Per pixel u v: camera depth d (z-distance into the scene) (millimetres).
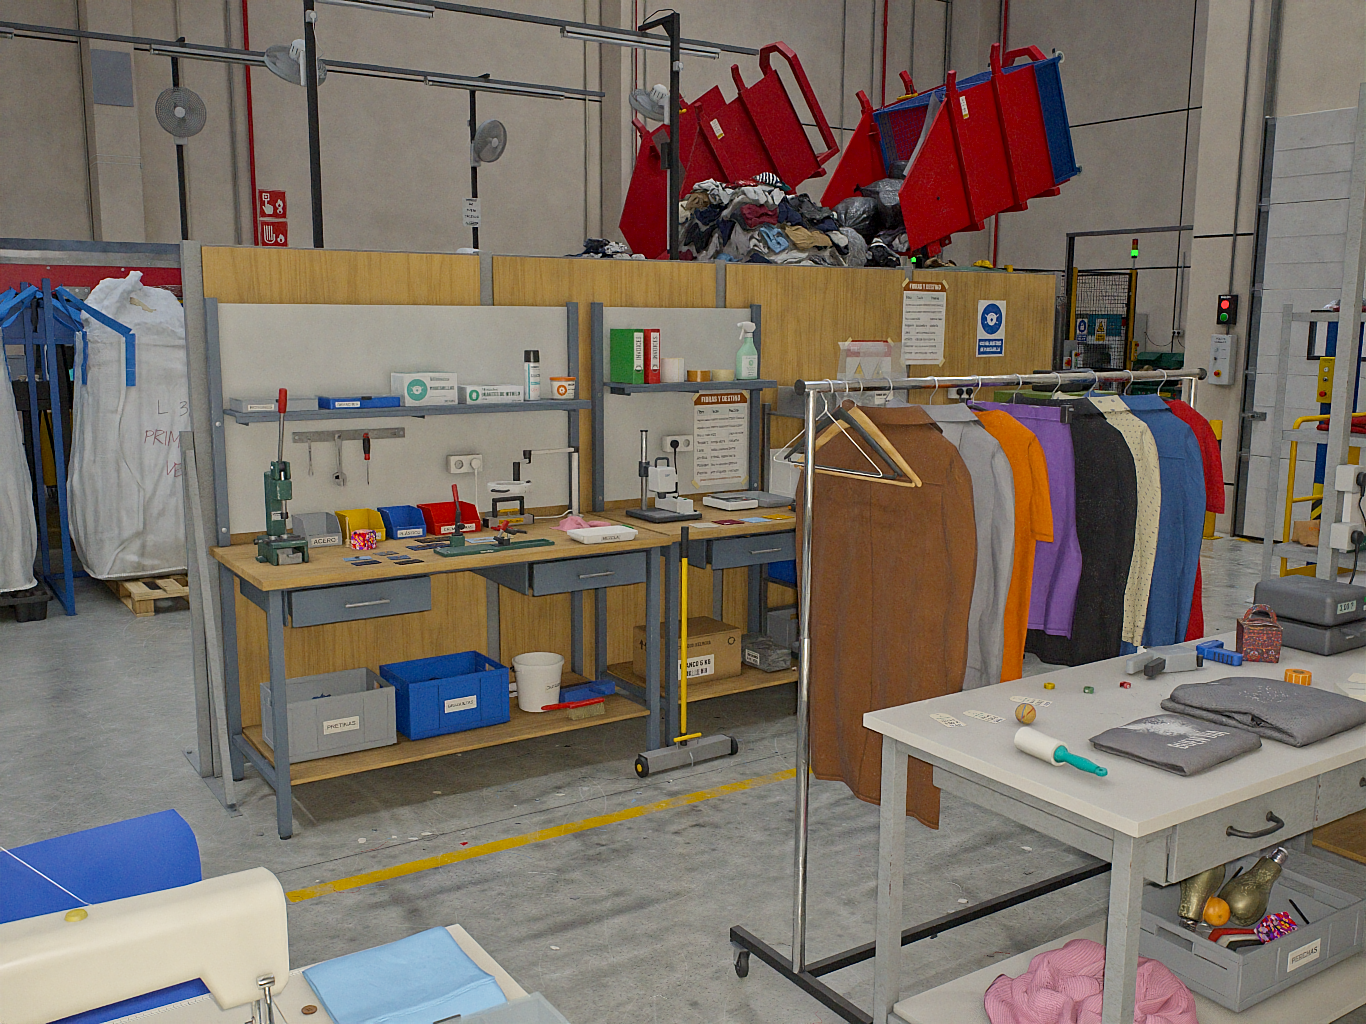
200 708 4692
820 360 6078
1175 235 16383
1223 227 10068
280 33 13532
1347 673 3024
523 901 3761
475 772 4818
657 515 5165
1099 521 3214
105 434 7319
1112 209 17161
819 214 11082
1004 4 18423
